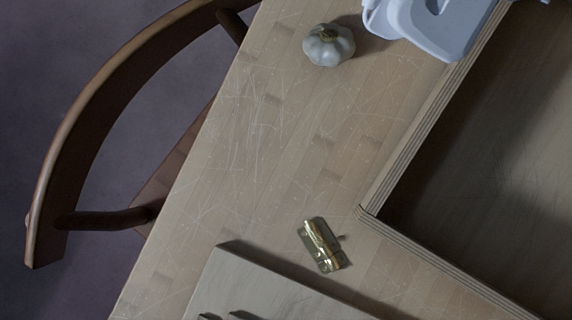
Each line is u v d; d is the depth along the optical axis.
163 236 0.779
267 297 0.755
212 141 0.774
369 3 0.560
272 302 0.755
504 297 0.665
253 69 0.771
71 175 0.972
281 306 0.754
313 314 0.753
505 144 0.739
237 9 0.995
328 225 0.768
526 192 0.738
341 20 0.765
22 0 1.753
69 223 1.001
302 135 0.769
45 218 0.930
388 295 0.766
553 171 0.736
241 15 1.722
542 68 0.736
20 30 1.754
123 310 0.783
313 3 0.766
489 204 0.740
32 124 1.756
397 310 0.765
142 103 1.739
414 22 0.562
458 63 0.665
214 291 0.758
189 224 0.777
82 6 1.745
